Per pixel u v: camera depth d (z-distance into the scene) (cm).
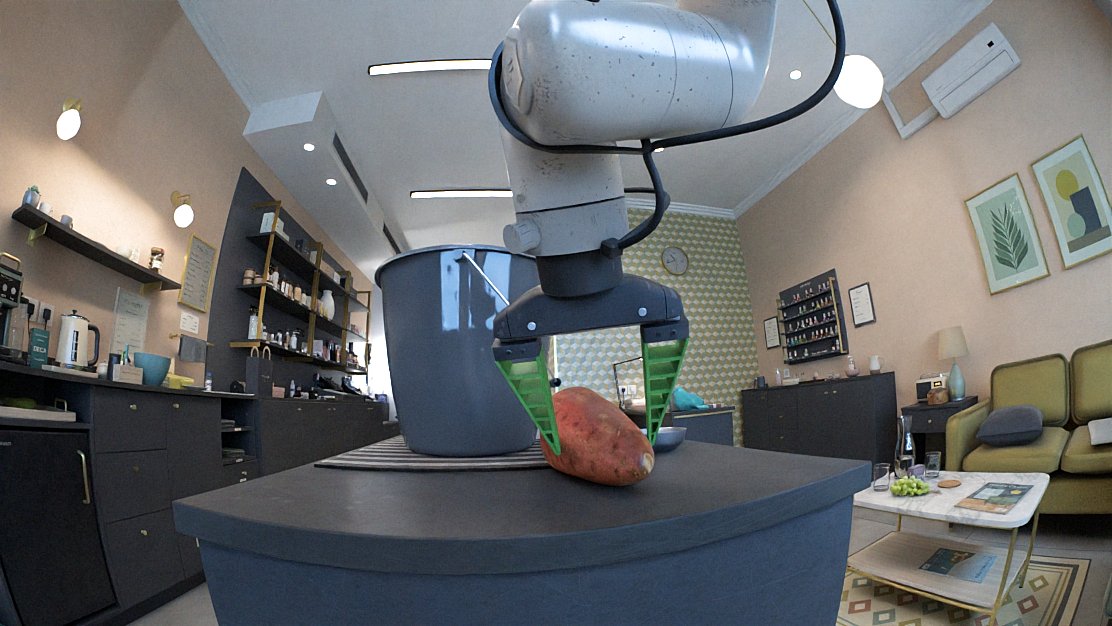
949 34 93.8
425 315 48.5
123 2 48.1
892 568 79.0
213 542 16.6
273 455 182.6
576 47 11.4
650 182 357.1
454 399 47.8
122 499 66.7
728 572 21.7
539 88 13.0
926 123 144.4
